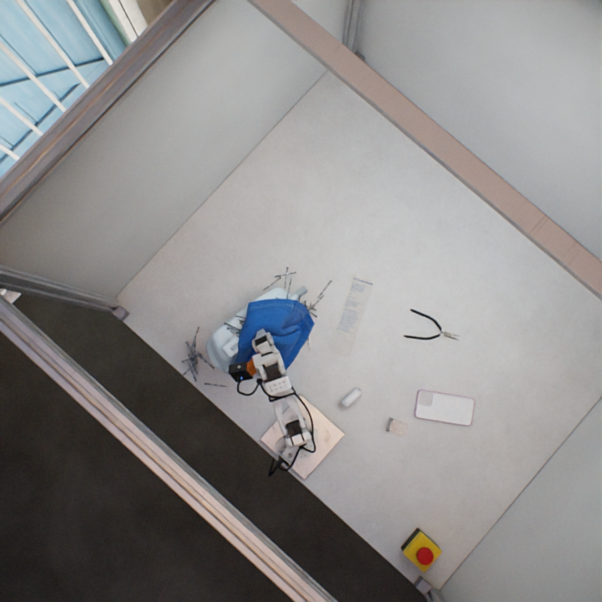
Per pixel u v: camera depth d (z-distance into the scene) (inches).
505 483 58.25
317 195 61.00
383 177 61.20
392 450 58.53
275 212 60.82
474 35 45.93
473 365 59.36
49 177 32.59
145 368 91.76
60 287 44.89
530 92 46.64
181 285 60.07
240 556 89.08
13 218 34.88
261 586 88.67
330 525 89.54
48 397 91.30
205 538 89.32
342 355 59.40
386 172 61.25
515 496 58.13
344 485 58.20
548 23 39.43
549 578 44.50
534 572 46.63
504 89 48.75
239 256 60.37
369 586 88.70
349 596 88.56
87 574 88.79
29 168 31.81
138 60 32.20
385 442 58.61
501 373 59.28
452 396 58.94
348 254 60.41
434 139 31.10
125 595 88.51
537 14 39.49
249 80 47.98
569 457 55.46
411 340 59.58
